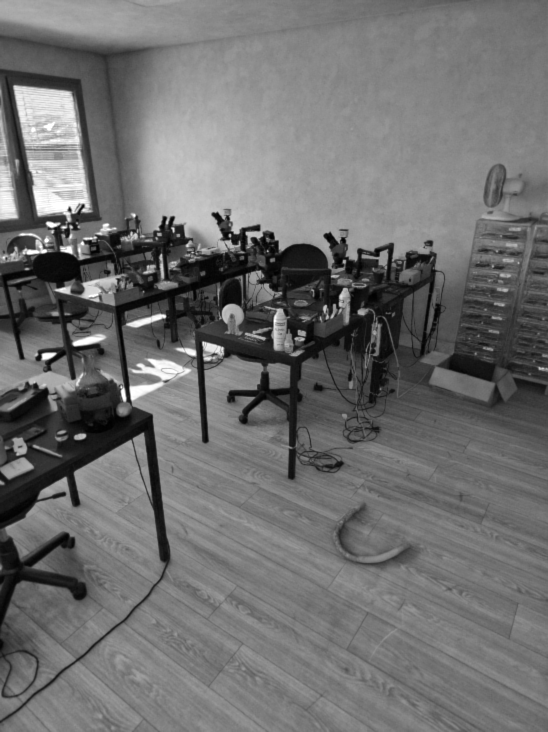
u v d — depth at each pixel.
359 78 3.974
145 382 3.768
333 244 3.613
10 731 1.509
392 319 4.091
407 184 4.046
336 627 1.845
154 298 3.363
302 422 3.231
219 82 4.714
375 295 3.368
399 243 4.255
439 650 1.763
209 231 5.426
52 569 2.090
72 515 2.398
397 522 2.368
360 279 3.776
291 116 4.417
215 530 2.310
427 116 3.786
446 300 4.193
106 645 1.772
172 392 3.616
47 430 1.730
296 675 1.675
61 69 5.038
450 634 1.821
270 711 1.567
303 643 1.784
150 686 1.638
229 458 2.849
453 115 3.683
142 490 2.577
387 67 3.827
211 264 3.807
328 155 4.346
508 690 1.634
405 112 3.865
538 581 2.049
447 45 3.551
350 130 4.159
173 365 4.067
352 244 4.508
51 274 4.004
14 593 1.976
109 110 5.597
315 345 2.505
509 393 3.426
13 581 1.888
